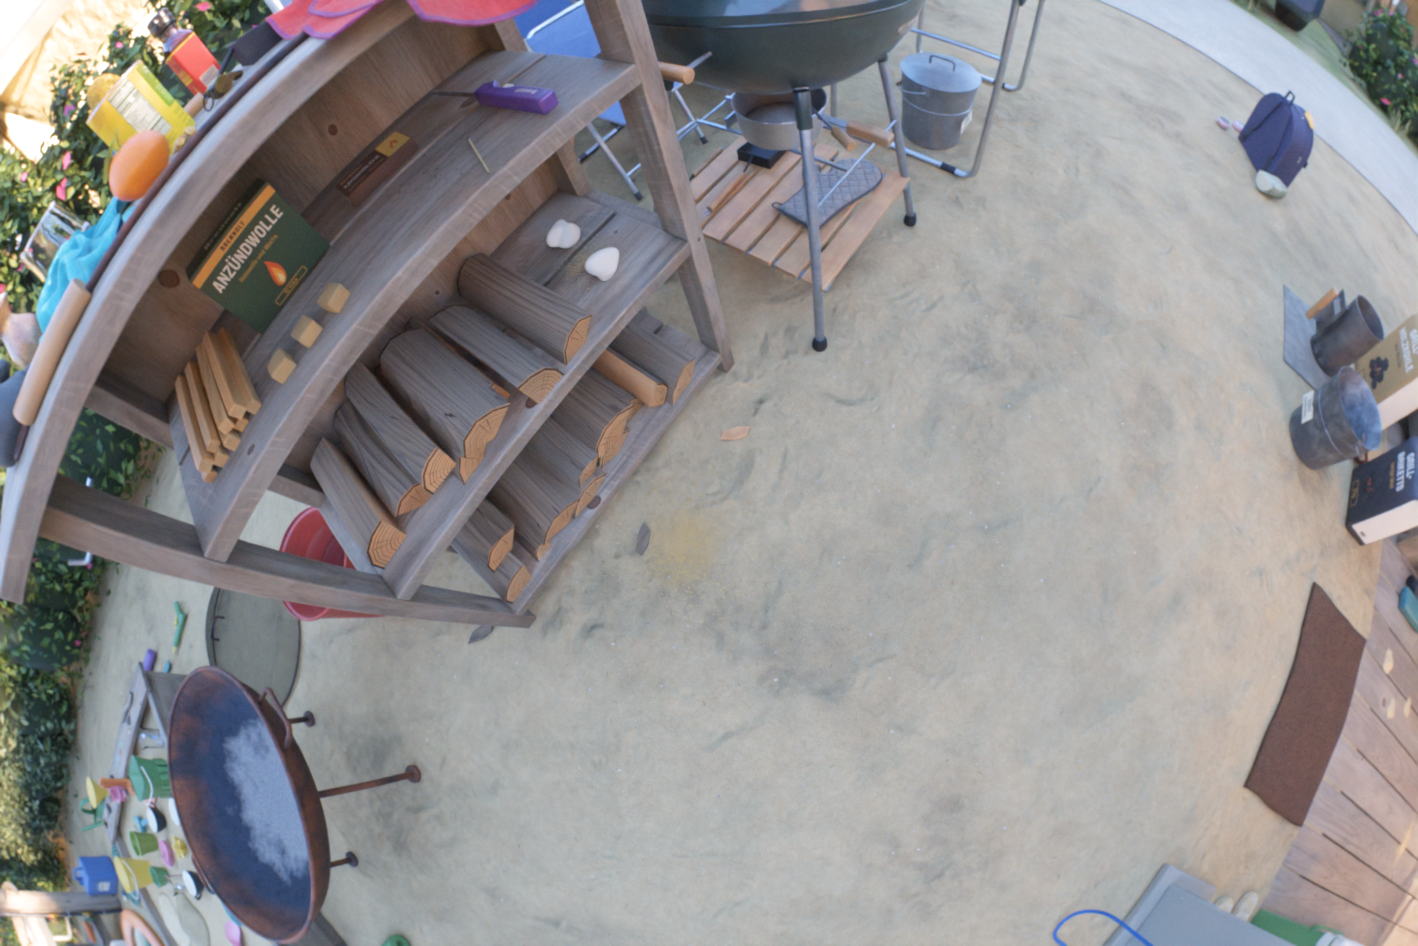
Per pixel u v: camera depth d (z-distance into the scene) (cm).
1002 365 113.1
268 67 22.4
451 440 65.7
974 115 147.4
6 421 13.7
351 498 65.5
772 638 100.5
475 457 70.1
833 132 79.2
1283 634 73.1
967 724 87.1
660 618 105.7
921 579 99.8
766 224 115.4
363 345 43.4
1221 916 36.6
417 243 43.8
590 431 100.2
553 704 101.8
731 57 62.4
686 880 83.5
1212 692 74.9
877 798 84.7
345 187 49.0
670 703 98.7
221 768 73.8
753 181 121.7
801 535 107.2
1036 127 142.0
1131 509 95.3
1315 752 55.9
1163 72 151.9
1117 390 105.7
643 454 110.0
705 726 95.9
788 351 123.6
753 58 62.0
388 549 67.3
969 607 95.8
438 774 98.4
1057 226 125.8
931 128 134.1
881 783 85.7
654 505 114.9
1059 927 62.3
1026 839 74.5
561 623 108.4
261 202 37.4
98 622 138.2
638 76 51.4
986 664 90.8
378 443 70.4
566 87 50.1
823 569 103.9
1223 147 129.9
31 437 15.3
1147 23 172.0
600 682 102.5
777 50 59.9
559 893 84.6
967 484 105.0
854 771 87.7
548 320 73.4
